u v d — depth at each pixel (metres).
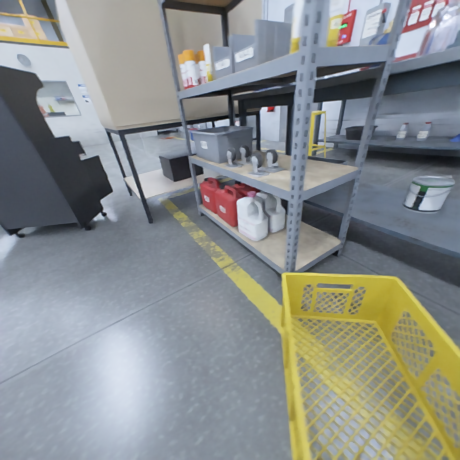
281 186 0.854
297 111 0.648
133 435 0.636
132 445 0.619
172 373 0.762
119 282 1.210
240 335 0.859
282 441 0.591
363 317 0.850
